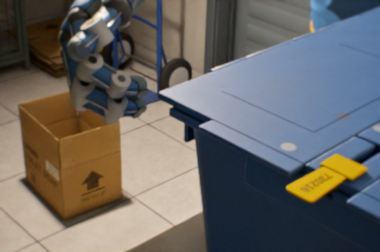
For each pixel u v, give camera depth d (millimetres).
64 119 2501
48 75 3372
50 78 3340
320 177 429
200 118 513
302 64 602
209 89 550
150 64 3259
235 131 487
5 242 2180
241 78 572
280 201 478
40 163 2323
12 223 2271
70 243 2184
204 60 3217
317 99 538
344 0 1610
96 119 2404
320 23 1667
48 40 3571
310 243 510
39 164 2334
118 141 2288
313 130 491
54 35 3640
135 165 2627
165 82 3072
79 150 2201
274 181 476
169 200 2419
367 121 507
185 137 587
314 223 497
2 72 3389
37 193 2435
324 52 631
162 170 2600
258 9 3010
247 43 3137
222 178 561
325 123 501
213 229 602
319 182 423
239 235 576
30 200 2395
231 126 493
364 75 585
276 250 545
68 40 836
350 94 548
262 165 480
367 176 437
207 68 3218
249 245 571
